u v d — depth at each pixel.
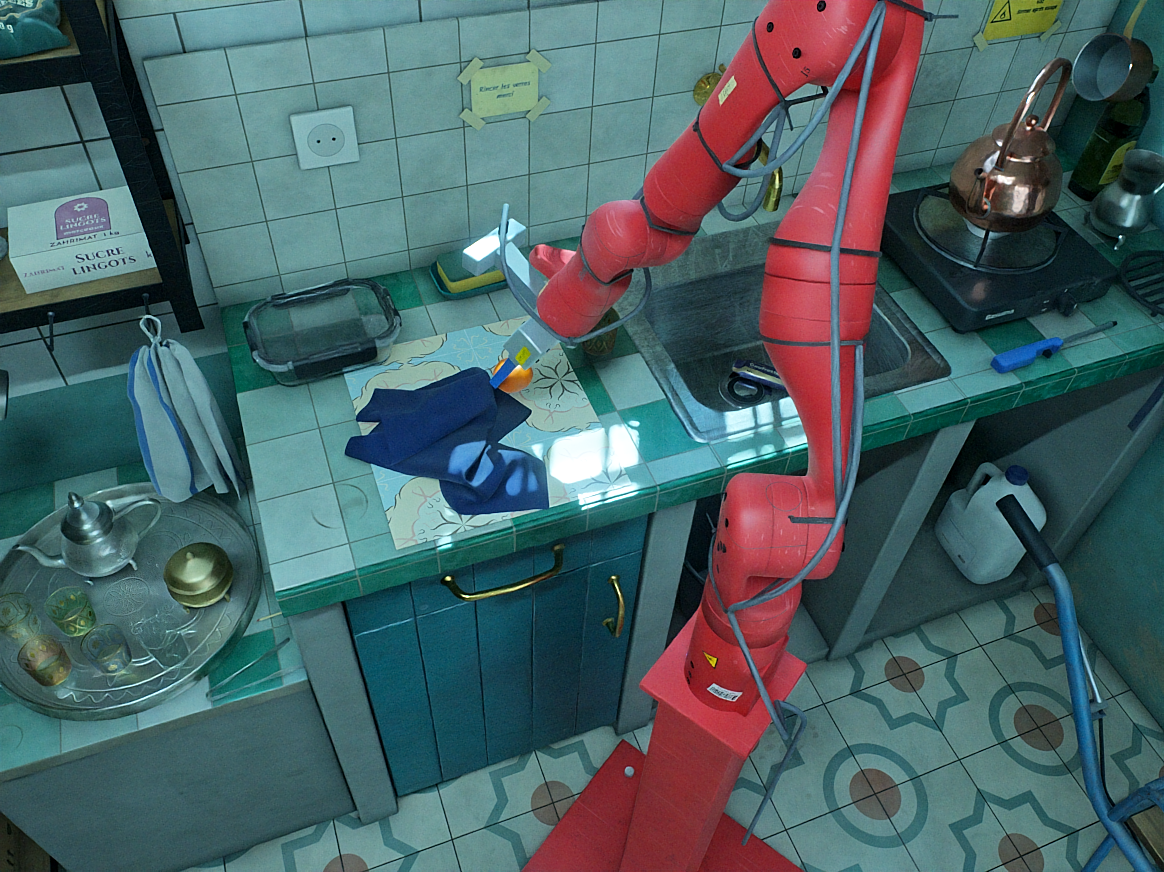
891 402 1.394
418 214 1.471
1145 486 1.890
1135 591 1.978
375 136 1.350
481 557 1.233
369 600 1.274
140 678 1.371
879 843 1.814
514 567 1.345
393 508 1.225
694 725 1.042
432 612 1.355
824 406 0.795
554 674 1.635
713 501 2.002
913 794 1.880
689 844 1.311
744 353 1.694
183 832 1.615
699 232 1.643
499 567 1.331
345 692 1.411
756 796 1.864
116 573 1.484
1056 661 2.090
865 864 1.787
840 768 1.909
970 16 1.583
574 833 1.789
